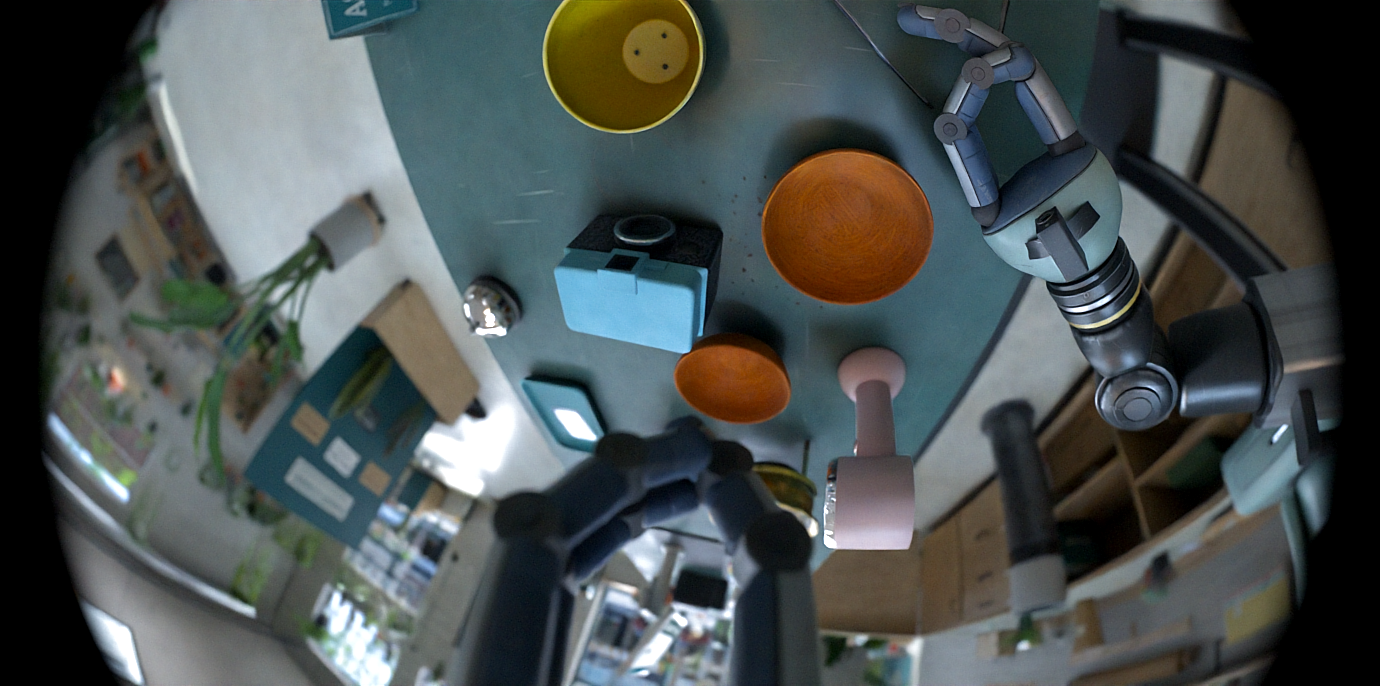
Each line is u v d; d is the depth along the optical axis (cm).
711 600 123.3
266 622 359.0
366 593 425.6
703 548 99.5
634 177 29.6
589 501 9.2
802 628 7.3
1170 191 30.5
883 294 26.0
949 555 201.7
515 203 34.0
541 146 28.8
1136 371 12.3
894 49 17.1
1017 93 10.8
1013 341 120.9
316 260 129.7
